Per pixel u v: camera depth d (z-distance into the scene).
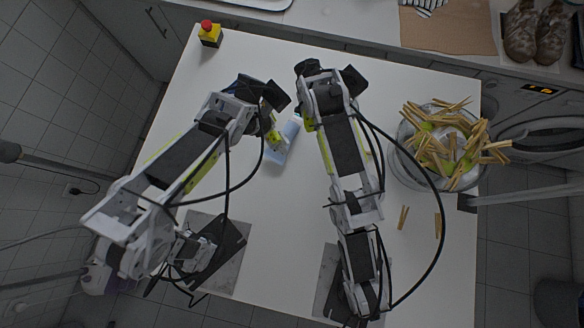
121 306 1.479
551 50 0.878
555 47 0.878
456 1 1.001
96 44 1.294
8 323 1.167
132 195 0.335
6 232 1.077
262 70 0.879
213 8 0.976
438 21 0.971
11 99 0.990
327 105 0.421
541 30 0.928
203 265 0.585
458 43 0.943
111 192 0.304
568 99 1.041
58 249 1.341
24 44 0.991
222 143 0.413
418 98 0.855
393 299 0.682
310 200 0.754
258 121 0.542
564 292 1.364
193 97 0.846
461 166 0.610
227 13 0.972
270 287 0.686
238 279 0.691
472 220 0.743
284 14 0.972
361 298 0.506
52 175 1.221
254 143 0.803
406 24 0.965
